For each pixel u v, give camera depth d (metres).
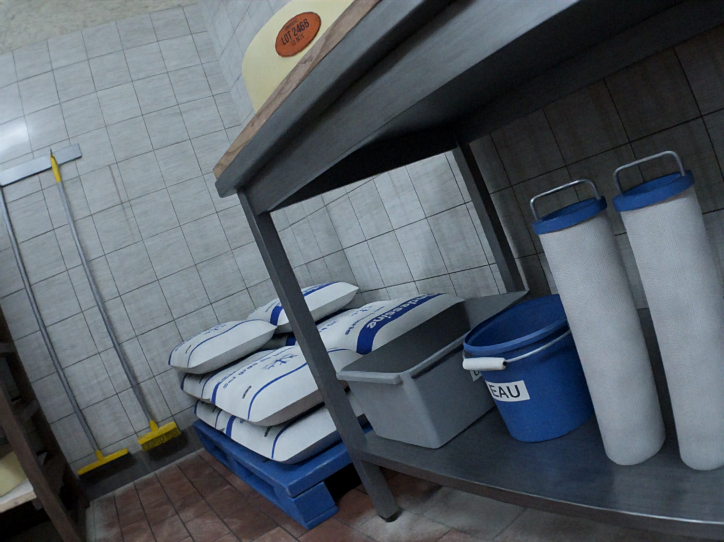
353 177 1.198
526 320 0.922
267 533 1.236
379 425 1.051
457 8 0.476
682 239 0.457
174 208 2.385
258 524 1.306
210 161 2.515
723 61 0.800
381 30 0.520
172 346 2.274
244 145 0.905
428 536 0.982
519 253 1.460
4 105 1.981
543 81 1.098
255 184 1.004
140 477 2.072
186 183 2.434
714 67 0.822
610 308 0.565
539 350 0.720
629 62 0.908
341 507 1.257
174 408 2.224
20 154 2.010
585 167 1.182
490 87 1.055
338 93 0.670
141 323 2.217
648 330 0.986
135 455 2.083
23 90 2.040
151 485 1.924
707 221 0.958
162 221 2.345
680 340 0.479
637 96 0.998
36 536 1.613
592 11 0.678
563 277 0.590
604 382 0.585
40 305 1.979
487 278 1.602
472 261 1.631
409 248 1.870
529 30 0.424
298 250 2.598
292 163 0.855
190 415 2.257
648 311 1.086
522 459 0.748
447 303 1.570
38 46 2.096
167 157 2.401
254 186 1.011
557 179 1.264
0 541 1.619
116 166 2.261
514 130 1.318
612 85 1.039
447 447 0.905
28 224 1.998
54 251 2.050
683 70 0.883
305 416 1.324
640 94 0.990
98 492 1.952
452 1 0.477
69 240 2.096
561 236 0.574
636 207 0.475
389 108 0.615
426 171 1.654
